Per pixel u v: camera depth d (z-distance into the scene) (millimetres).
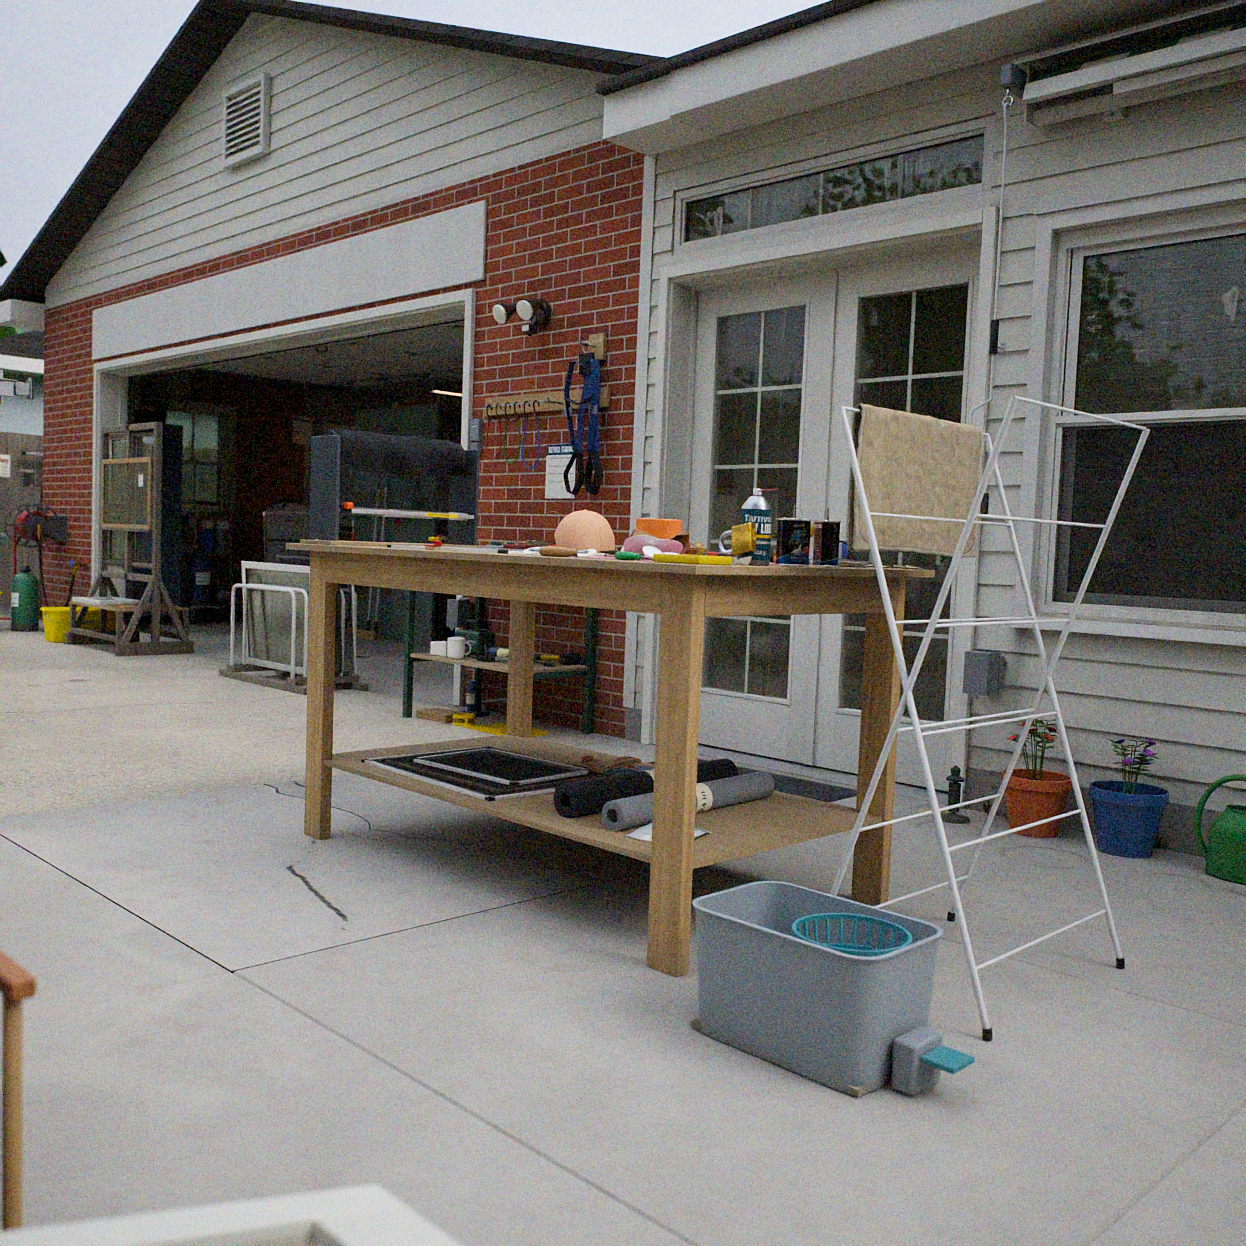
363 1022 2197
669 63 4767
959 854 3605
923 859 3530
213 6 7707
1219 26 3517
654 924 2527
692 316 5307
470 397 6217
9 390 4719
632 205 5387
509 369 6019
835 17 4241
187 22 7814
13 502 11235
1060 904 3122
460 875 3176
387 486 10072
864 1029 1964
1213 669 3665
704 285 5254
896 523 2575
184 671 7388
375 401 12752
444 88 6369
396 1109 1869
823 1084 2009
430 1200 1617
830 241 4604
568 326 5703
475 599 6157
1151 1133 1886
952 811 4051
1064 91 3796
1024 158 4073
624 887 3124
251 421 11771
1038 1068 2111
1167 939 2865
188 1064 1997
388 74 6730
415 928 2734
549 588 2744
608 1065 2057
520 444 5881
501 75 6024
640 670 5418
